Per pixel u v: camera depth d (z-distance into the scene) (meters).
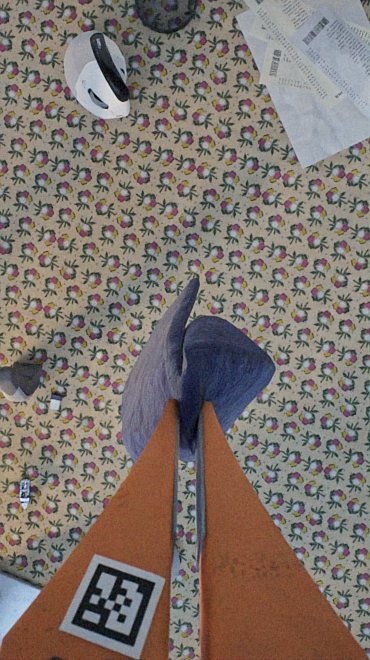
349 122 0.616
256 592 0.122
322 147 0.619
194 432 0.176
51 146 0.631
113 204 0.632
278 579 0.125
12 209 0.637
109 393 0.646
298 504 0.645
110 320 0.640
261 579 0.125
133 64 0.622
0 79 0.628
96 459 0.651
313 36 0.610
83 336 0.643
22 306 0.643
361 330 0.630
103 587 0.120
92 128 0.628
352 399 0.635
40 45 0.624
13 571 0.663
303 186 0.623
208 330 0.196
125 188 0.631
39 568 0.662
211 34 0.617
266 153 0.622
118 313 0.640
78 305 0.641
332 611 0.120
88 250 0.636
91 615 0.114
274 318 0.633
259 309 0.633
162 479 0.149
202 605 0.129
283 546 0.133
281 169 0.623
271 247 0.628
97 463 0.651
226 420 0.217
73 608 0.115
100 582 0.121
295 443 0.641
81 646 0.109
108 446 0.650
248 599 0.120
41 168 0.633
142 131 0.626
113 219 0.633
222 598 0.120
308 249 0.627
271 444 0.642
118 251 0.635
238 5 0.614
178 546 0.654
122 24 0.620
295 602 0.120
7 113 0.630
